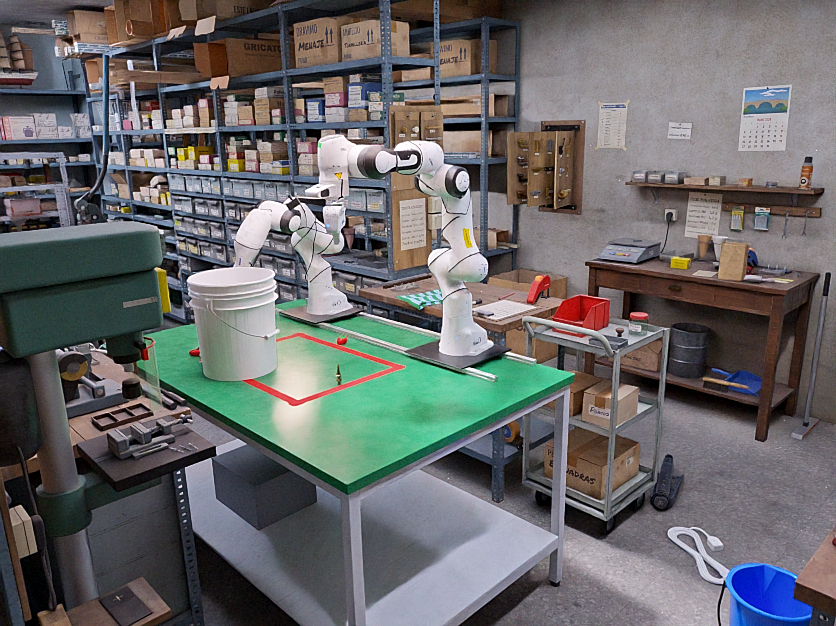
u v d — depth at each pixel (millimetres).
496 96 5135
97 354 2574
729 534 2853
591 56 4518
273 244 4596
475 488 3262
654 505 3076
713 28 3919
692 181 4051
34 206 5279
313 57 3941
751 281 3580
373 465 1729
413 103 5569
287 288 4547
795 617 2188
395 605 2140
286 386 2280
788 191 3644
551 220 5022
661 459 3505
